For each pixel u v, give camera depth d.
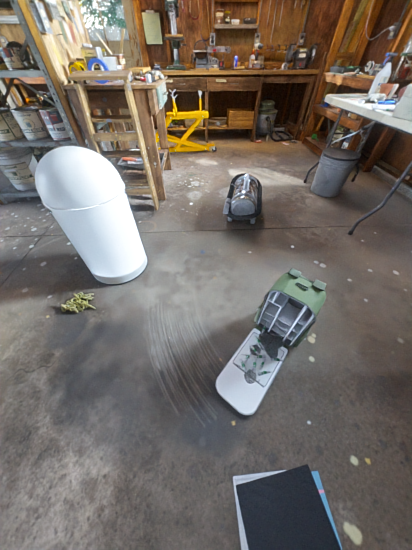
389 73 1.607
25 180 1.823
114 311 1.109
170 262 1.368
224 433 0.752
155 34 2.770
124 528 0.602
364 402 0.818
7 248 1.471
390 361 0.926
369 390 0.847
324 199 1.953
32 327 1.045
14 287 1.225
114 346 0.976
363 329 1.034
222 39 2.857
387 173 2.228
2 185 2.178
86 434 0.751
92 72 1.236
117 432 0.754
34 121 1.504
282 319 0.893
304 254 1.419
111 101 1.487
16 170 1.729
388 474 0.678
